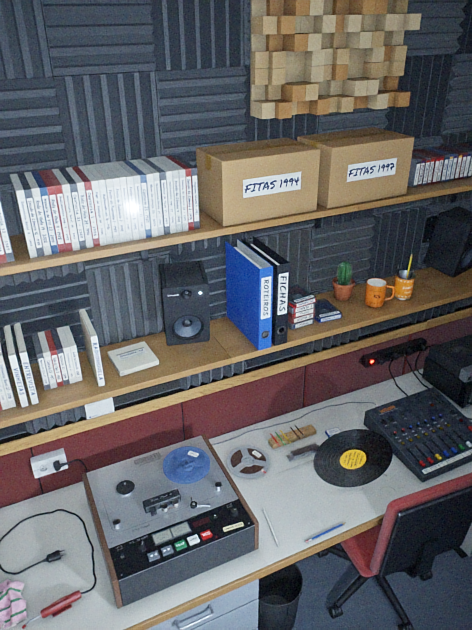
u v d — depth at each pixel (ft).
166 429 7.289
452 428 7.531
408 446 7.234
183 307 5.705
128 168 5.063
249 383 7.581
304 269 7.116
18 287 5.594
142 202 4.972
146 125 5.439
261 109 5.552
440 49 6.497
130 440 7.104
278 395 7.943
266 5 5.327
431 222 7.689
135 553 5.540
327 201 5.801
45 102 4.932
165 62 5.198
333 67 5.825
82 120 5.145
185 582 5.740
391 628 7.730
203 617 5.735
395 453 7.279
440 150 6.731
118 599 5.398
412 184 6.478
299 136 6.040
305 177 5.538
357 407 8.233
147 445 7.270
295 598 7.254
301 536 6.223
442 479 6.948
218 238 6.368
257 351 6.120
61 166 5.283
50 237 4.749
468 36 6.651
